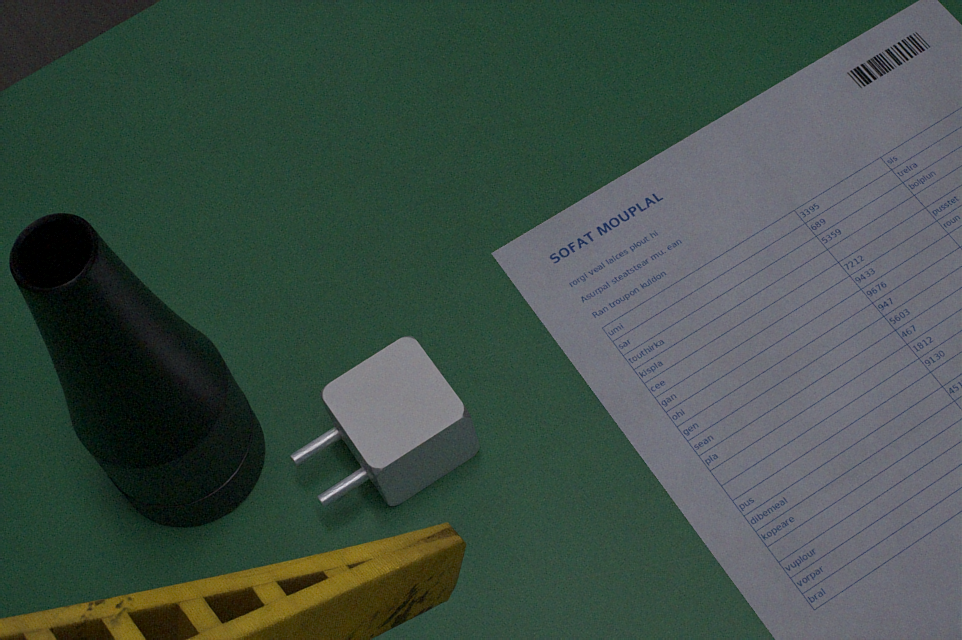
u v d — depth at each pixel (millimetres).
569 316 643
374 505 619
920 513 593
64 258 527
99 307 508
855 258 641
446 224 668
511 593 598
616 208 662
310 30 718
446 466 616
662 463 613
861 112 669
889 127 665
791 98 675
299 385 644
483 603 597
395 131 690
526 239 660
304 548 614
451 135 686
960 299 628
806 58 684
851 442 608
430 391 598
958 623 574
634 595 593
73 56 726
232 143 696
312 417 637
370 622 250
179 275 671
